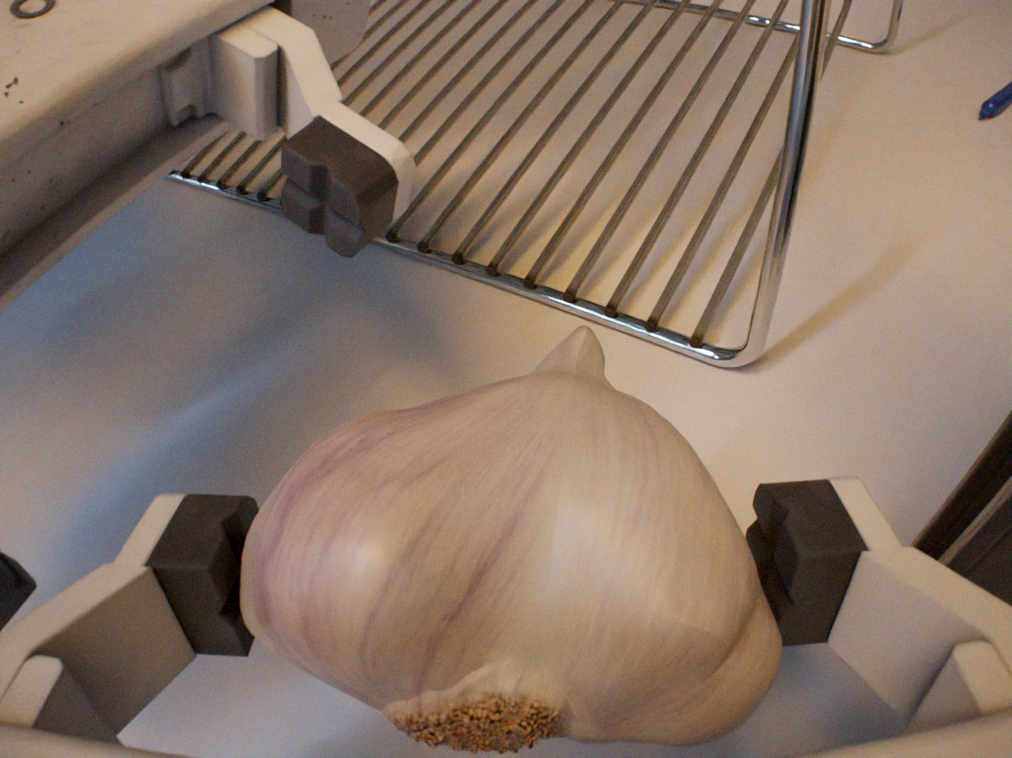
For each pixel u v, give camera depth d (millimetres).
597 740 88
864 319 215
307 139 102
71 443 219
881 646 74
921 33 364
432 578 63
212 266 273
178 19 97
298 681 160
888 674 74
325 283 255
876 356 204
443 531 65
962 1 405
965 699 55
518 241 258
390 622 62
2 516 201
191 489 201
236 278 265
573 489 69
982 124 290
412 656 65
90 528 195
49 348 255
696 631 63
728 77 329
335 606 62
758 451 188
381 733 150
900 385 196
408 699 71
